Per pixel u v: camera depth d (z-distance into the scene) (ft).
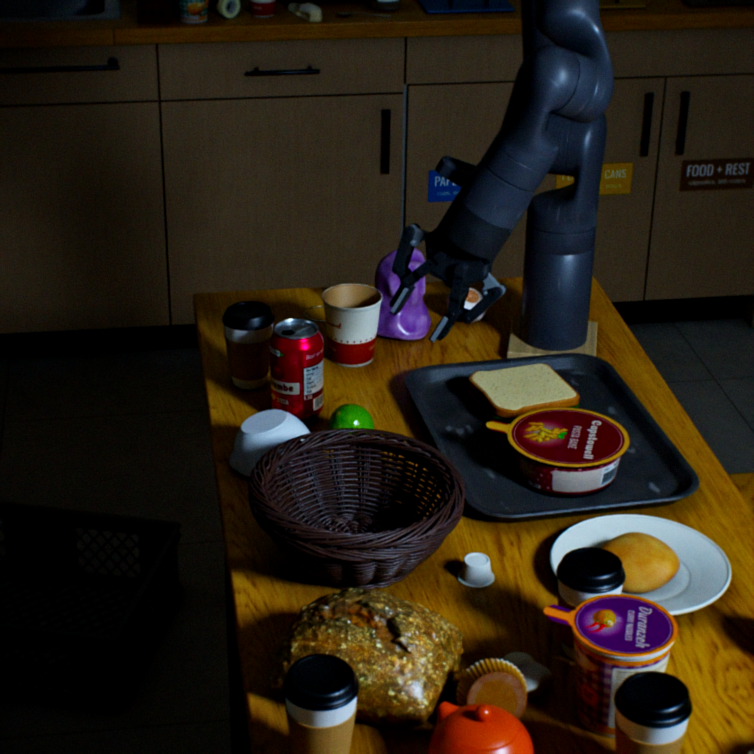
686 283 14.447
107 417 13.119
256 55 12.907
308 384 6.575
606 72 5.745
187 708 9.874
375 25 12.859
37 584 11.019
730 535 5.965
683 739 4.616
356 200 13.606
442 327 6.167
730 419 13.229
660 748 4.565
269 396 6.883
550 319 7.131
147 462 12.490
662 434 6.488
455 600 5.576
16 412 13.173
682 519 6.059
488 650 5.327
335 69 13.057
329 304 7.001
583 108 5.729
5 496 12.021
